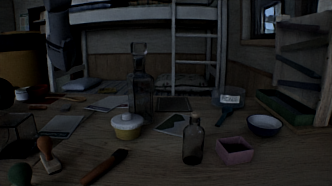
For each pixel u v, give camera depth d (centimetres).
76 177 27.5
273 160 31.6
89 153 35.4
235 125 49.2
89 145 38.5
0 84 52.6
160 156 35.6
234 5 149.2
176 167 32.1
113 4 195.1
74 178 27.2
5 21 267.0
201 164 32.8
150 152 37.0
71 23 185.2
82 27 271.2
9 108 57.5
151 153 36.7
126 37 281.8
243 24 132.0
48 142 27.4
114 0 194.0
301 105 51.1
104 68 295.9
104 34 282.9
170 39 278.0
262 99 64.7
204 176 29.3
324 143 35.0
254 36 125.2
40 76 228.9
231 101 60.8
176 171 30.9
